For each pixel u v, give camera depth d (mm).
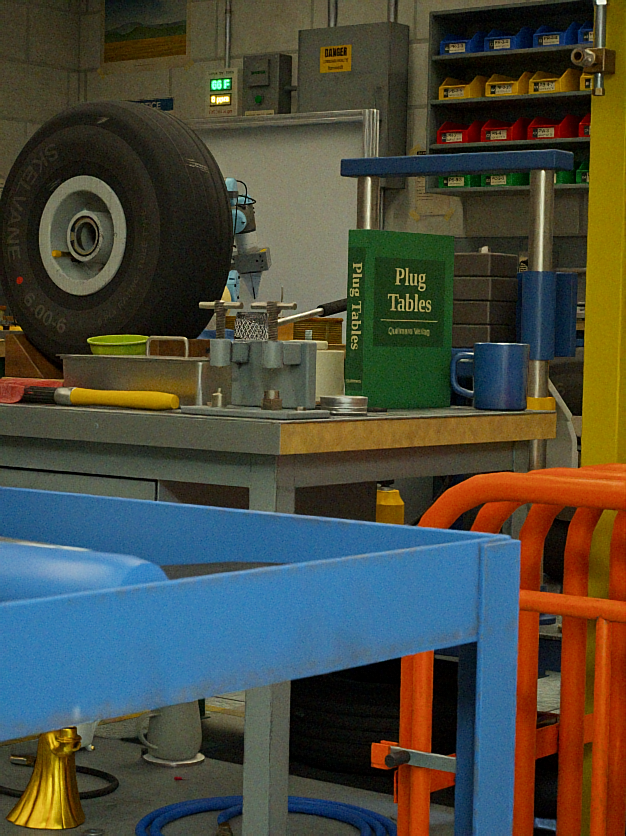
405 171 3179
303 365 2382
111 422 2445
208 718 4482
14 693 617
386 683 3729
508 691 853
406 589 791
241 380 2443
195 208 2919
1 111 6495
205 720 4459
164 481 2467
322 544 916
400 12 5940
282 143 5427
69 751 2708
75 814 2731
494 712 844
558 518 3513
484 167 3085
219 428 2336
